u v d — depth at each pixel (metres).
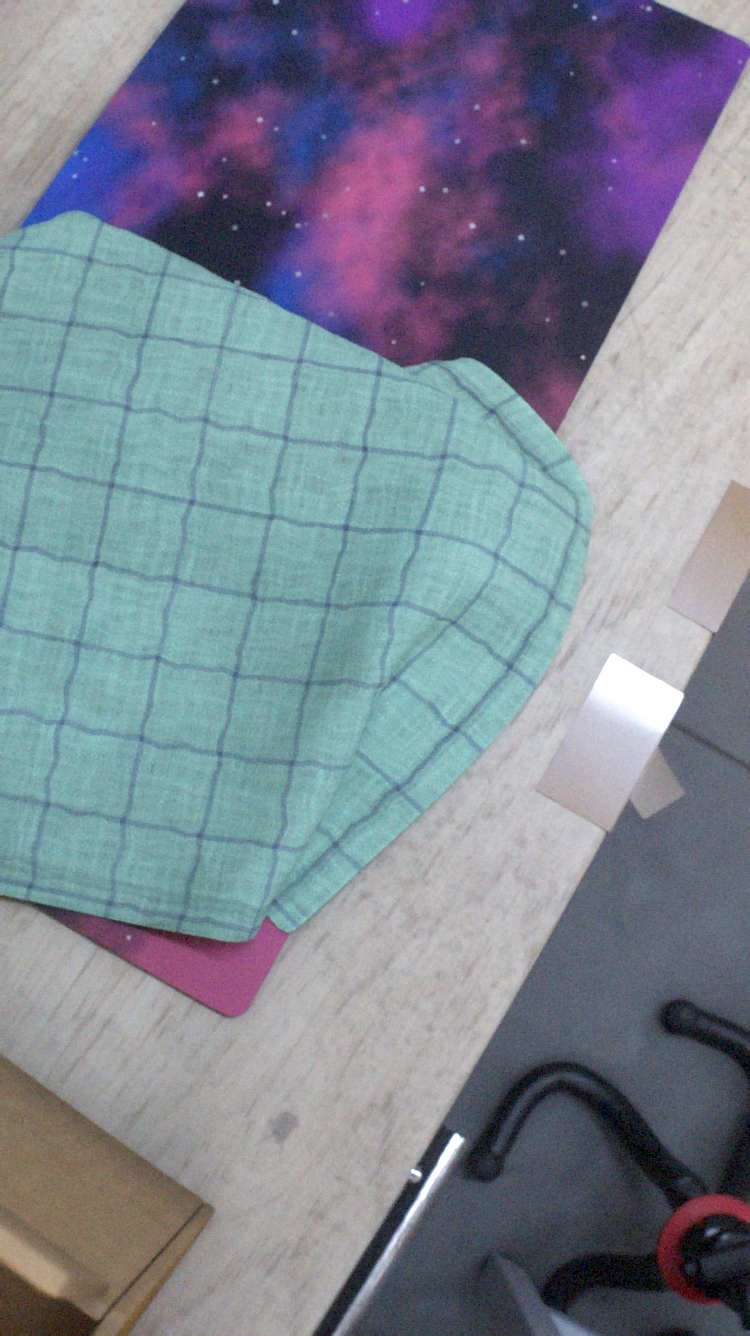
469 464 0.413
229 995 0.395
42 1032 0.395
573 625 0.427
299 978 0.399
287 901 0.401
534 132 0.473
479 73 0.481
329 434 0.423
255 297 0.441
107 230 0.447
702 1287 0.919
